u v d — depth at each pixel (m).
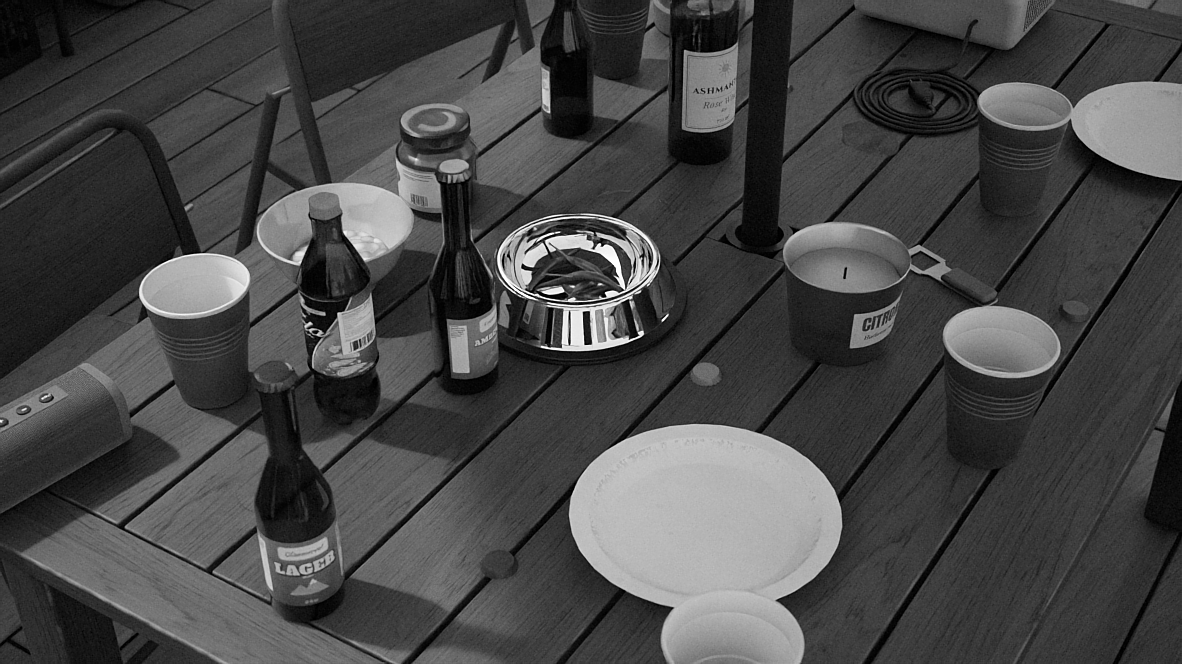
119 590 1.342
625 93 2.006
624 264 1.682
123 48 3.735
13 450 1.388
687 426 1.476
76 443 1.428
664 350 1.594
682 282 1.670
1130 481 2.542
